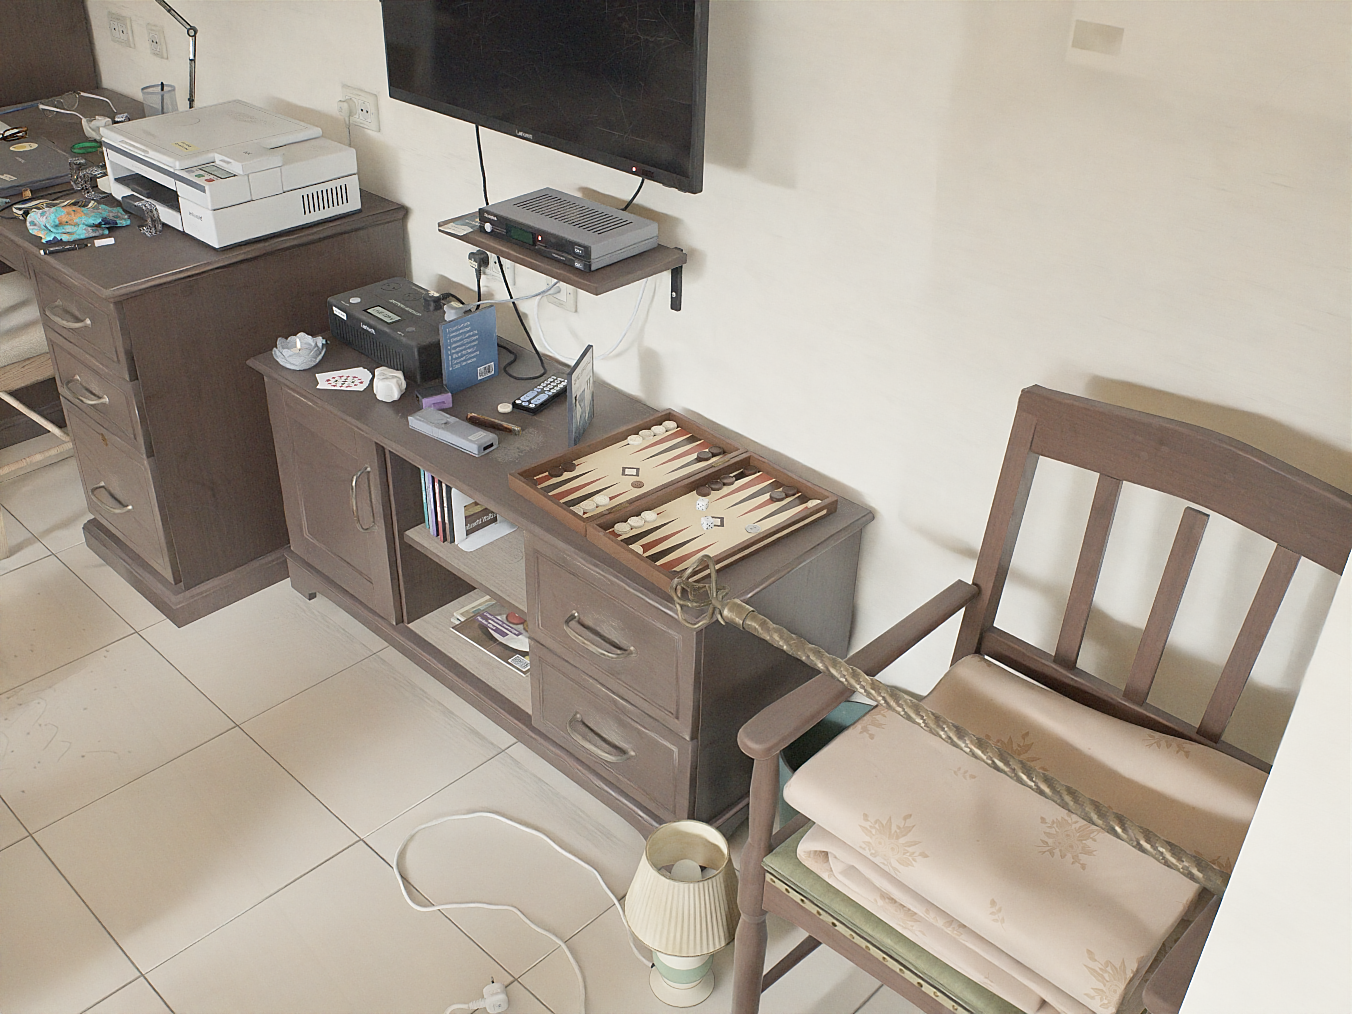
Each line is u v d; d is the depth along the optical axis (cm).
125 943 197.6
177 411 247.9
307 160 248.3
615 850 216.7
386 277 272.1
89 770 229.7
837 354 201.6
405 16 211.2
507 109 201.8
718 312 216.6
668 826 183.5
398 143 263.2
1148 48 149.6
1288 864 72.6
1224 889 124.4
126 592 276.2
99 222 250.3
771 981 173.9
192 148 246.7
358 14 256.4
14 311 283.0
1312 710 68.0
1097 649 187.5
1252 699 172.3
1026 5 158.2
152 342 238.4
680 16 170.0
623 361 238.8
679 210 214.0
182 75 317.6
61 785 226.3
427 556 249.1
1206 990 80.2
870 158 183.4
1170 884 132.2
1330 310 146.2
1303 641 163.8
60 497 308.5
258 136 254.1
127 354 235.8
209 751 234.8
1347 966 72.2
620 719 206.9
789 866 153.1
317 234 253.4
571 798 226.9
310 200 252.0
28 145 292.4
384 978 193.6
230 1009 188.1
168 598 264.5
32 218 247.9
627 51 179.2
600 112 187.5
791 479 209.8
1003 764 139.3
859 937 147.0
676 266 209.3
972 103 168.7
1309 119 140.0
